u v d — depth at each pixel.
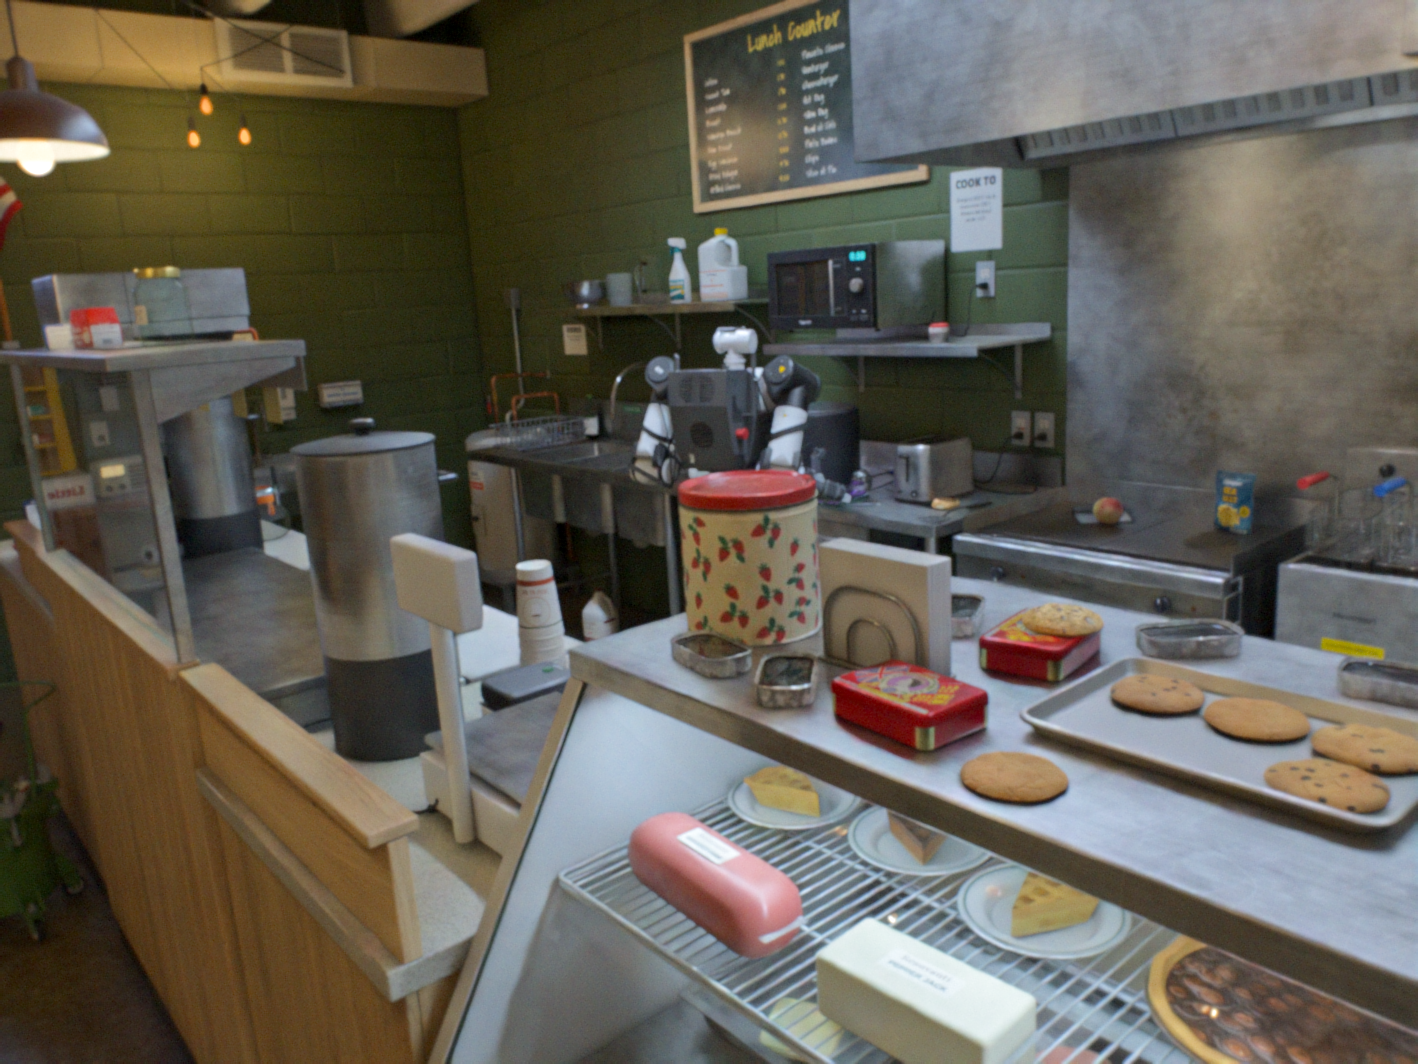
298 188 5.554
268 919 1.614
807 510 1.215
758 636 1.213
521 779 1.383
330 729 1.860
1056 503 3.427
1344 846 0.735
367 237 5.822
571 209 5.370
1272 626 2.997
